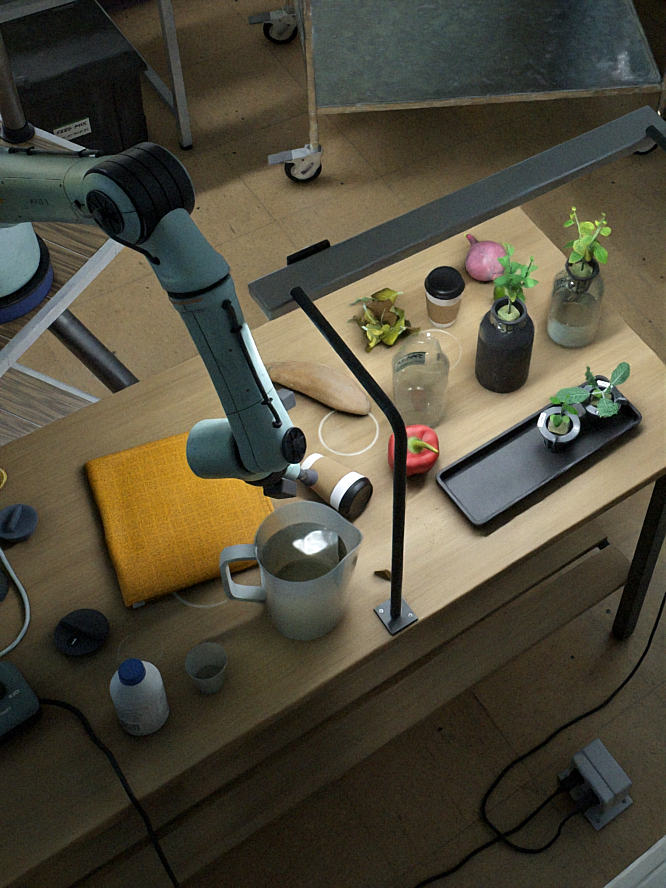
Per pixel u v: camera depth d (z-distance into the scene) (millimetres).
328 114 3727
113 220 1617
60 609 1928
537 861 2593
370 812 2599
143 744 1832
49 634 1904
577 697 2804
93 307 3211
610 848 2629
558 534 2128
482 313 2374
